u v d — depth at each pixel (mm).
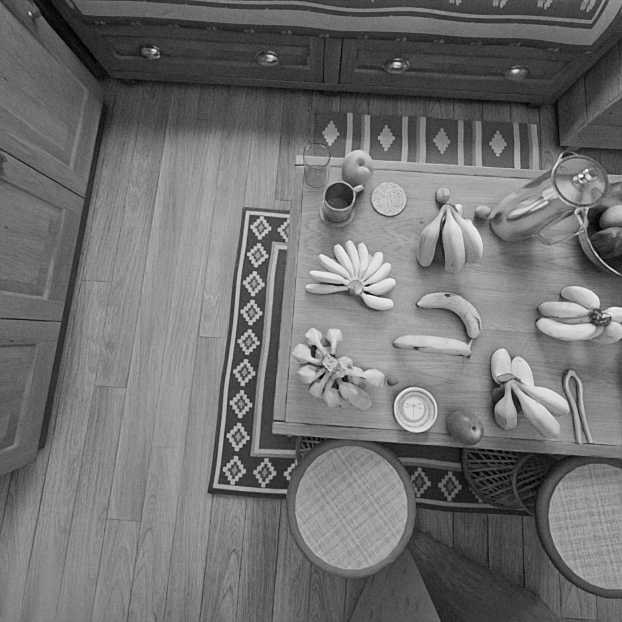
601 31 893
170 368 1098
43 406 991
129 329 1119
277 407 658
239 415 1063
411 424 642
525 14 864
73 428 1069
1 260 832
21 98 856
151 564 1006
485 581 909
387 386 665
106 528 1022
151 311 1129
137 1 897
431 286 697
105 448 1059
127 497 1036
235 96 1258
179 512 1029
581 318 600
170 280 1146
